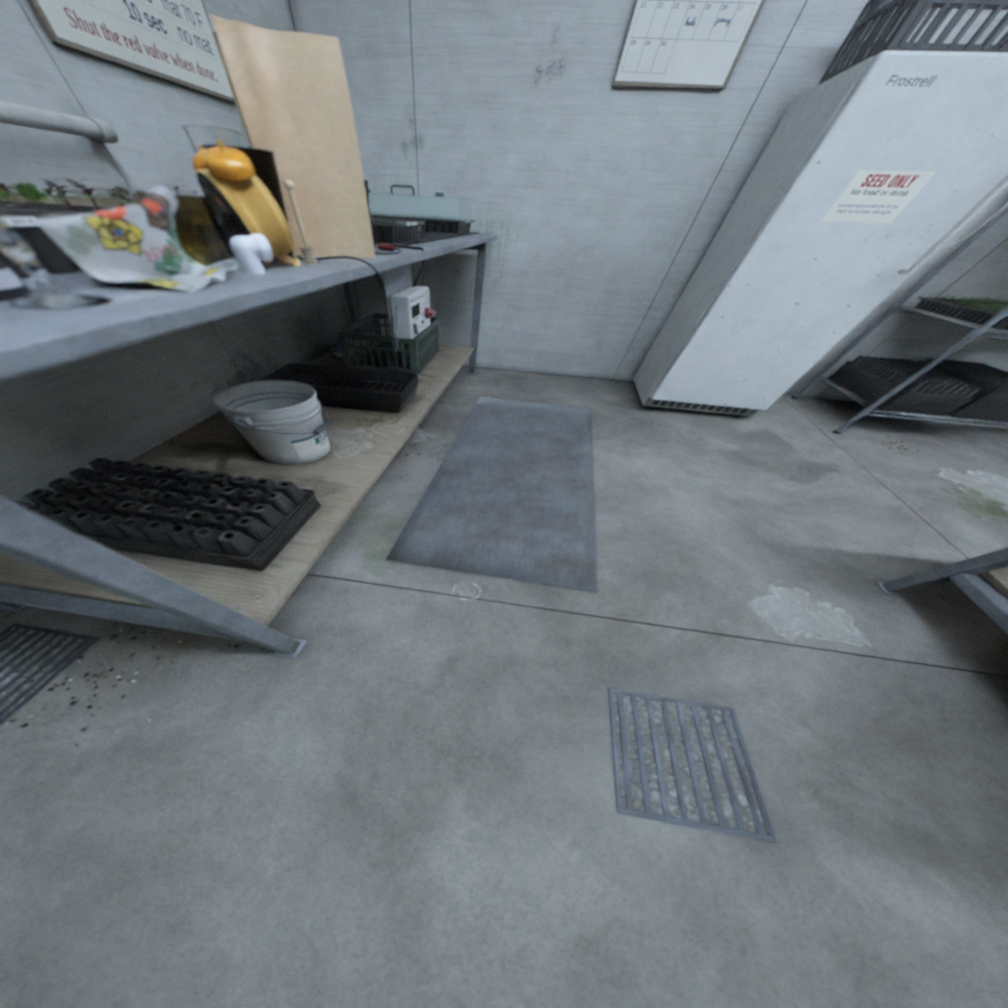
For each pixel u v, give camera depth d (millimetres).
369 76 1278
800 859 560
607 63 1175
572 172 1416
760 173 1252
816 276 1221
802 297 1281
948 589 1004
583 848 559
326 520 860
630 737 681
